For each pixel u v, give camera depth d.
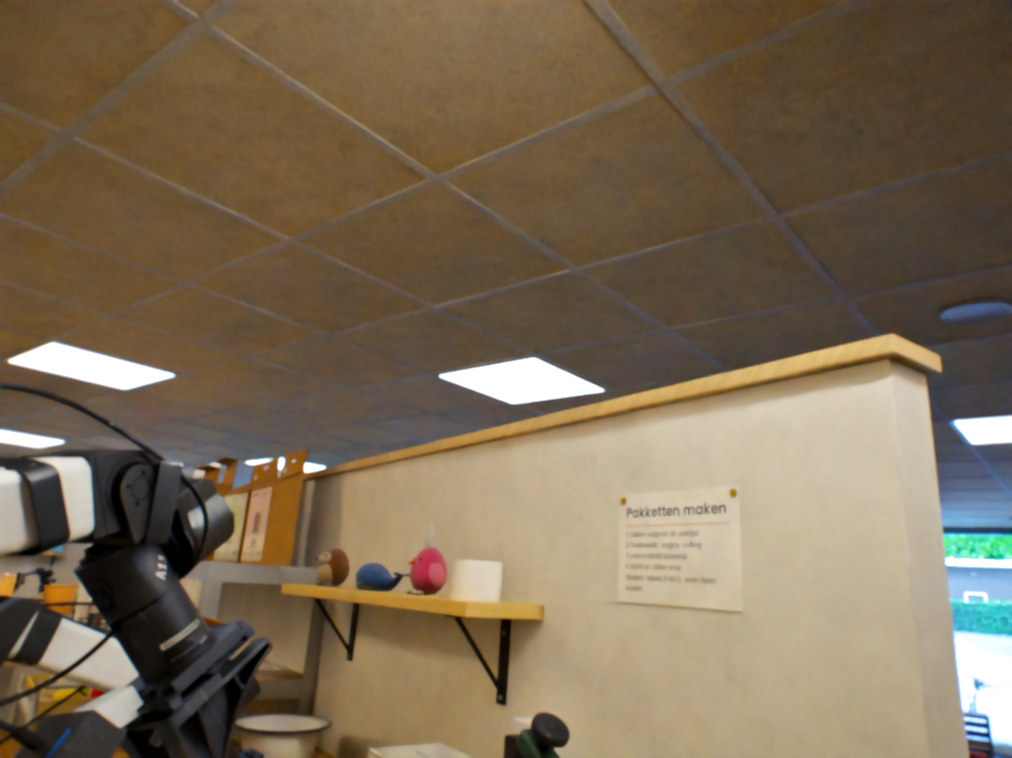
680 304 2.478
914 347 0.793
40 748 0.489
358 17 1.303
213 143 1.718
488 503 1.338
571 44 1.333
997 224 1.854
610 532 1.064
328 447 5.720
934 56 1.312
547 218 1.960
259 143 1.705
